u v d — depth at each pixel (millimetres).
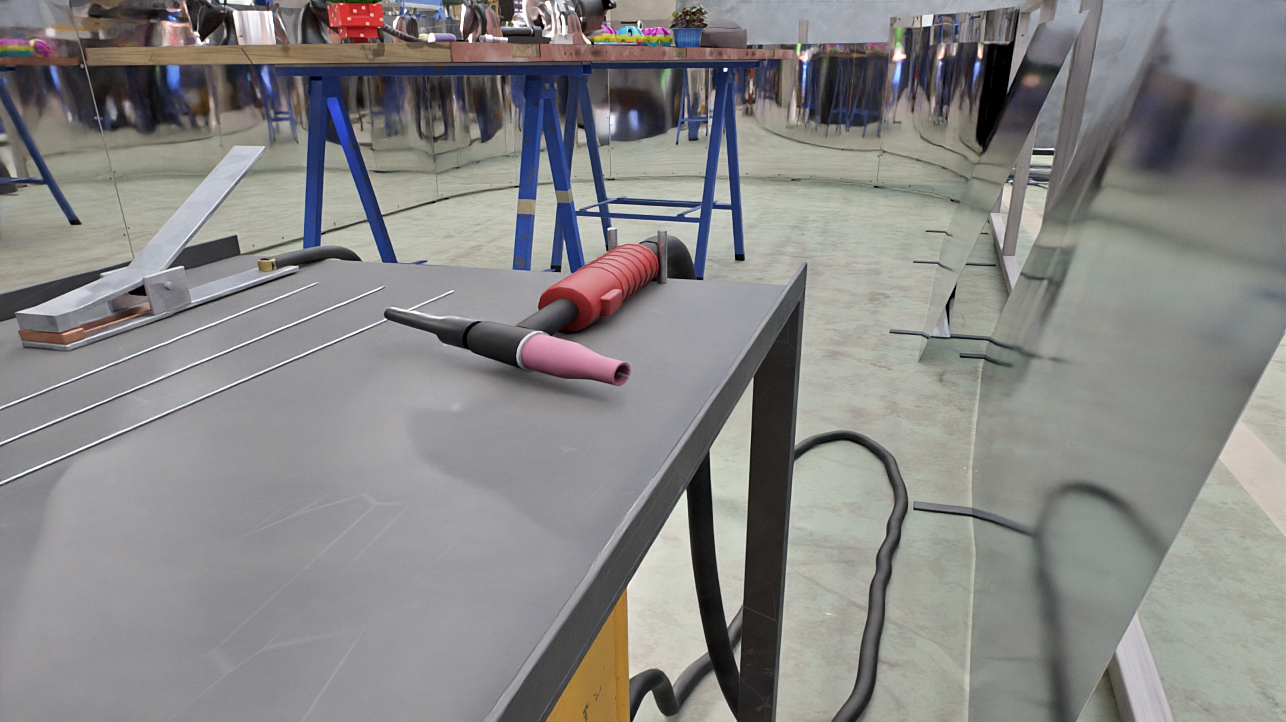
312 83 2000
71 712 201
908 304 2752
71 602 242
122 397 390
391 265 638
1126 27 5504
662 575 1318
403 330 484
